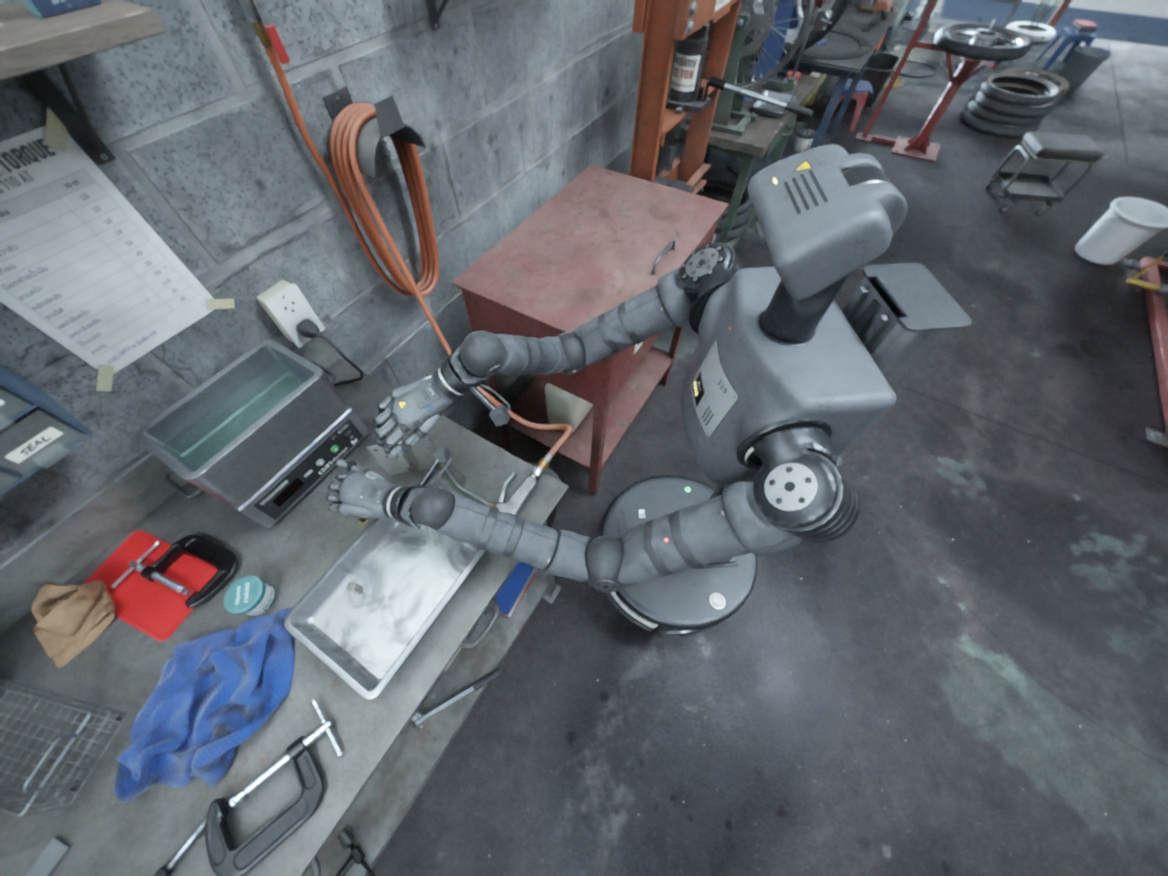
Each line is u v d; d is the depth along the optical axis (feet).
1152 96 12.731
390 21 2.726
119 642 2.375
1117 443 6.229
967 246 8.858
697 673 4.712
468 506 2.227
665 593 4.355
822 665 4.736
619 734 4.422
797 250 1.359
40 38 1.338
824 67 7.191
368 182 3.088
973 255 8.690
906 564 5.325
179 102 2.078
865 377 1.787
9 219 1.792
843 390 1.751
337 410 2.715
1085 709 4.478
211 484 2.221
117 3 1.538
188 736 2.127
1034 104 10.818
